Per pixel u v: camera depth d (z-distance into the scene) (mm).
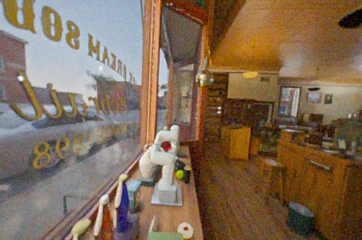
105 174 2603
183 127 3838
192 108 3363
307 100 7267
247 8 2534
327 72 5896
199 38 2889
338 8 2409
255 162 3686
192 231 567
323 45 3691
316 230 1539
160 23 1538
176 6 1672
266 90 5693
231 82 5802
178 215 661
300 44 3692
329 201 1419
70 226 512
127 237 474
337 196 1346
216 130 6018
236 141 3712
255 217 1740
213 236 1444
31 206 1714
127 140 5274
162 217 644
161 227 590
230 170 3095
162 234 400
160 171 1109
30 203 1763
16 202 1767
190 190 871
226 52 4460
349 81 6955
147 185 884
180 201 750
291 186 1902
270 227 1600
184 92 6028
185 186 913
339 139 1416
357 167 1288
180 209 702
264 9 2526
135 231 528
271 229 1573
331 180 1413
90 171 2687
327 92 7173
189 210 698
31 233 1365
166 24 2353
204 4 1991
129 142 4999
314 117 6867
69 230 498
